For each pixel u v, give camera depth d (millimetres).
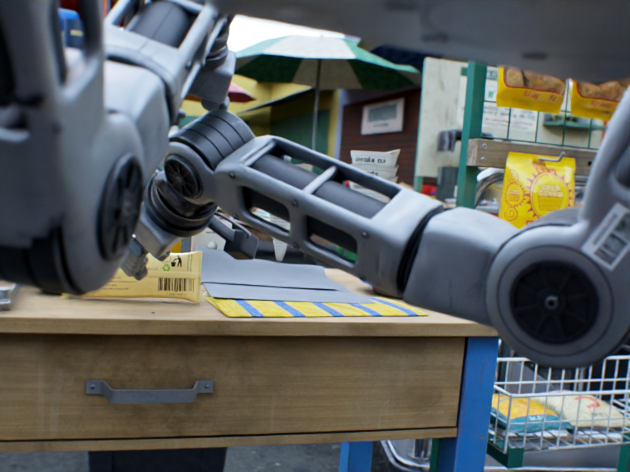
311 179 541
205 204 597
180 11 476
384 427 845
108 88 381
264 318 779
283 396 803
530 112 3808
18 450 726
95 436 747
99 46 296
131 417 755
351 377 825
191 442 779
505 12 211
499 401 1029
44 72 253
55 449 737
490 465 1542
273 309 821
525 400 1117
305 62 8239
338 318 810
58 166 283
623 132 389
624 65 277
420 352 847
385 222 490
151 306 797
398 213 496
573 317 418
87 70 290
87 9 285
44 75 254
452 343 858
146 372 754
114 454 1773
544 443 1701
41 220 295
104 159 317
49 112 265
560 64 287
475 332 846
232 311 787
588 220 409
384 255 490
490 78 3714
